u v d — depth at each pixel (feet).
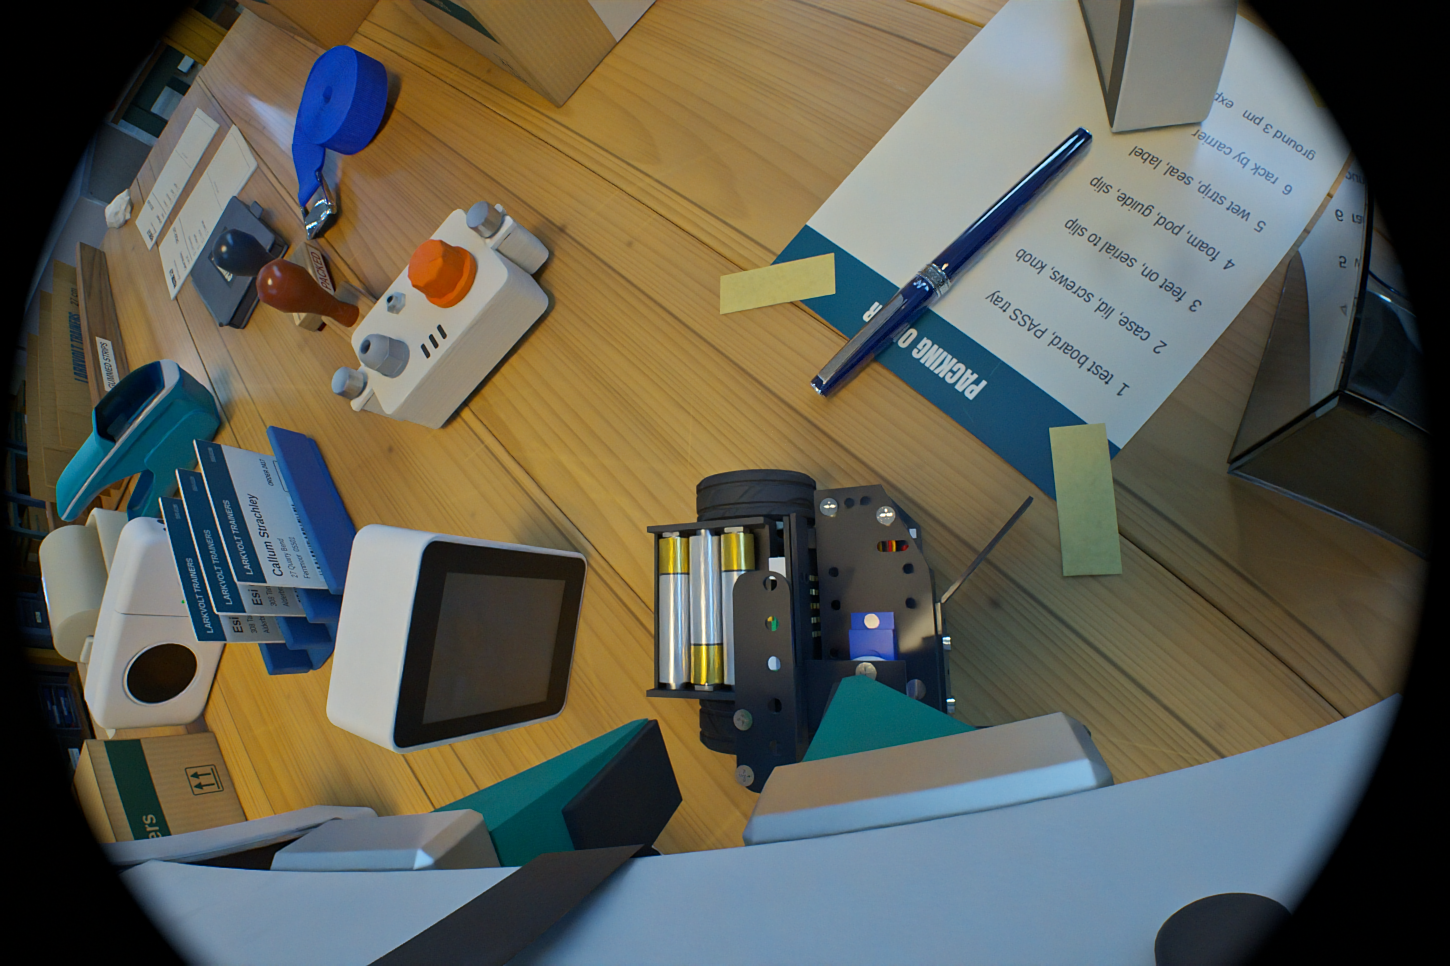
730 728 0.615
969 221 0.751
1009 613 0.660
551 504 0.930
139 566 1.008
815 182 0.849
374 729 0.599
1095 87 0.713
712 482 0.676
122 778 0.956
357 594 0.641
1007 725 0.174
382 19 1.450
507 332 0.965
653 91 1.003
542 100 1.112
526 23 0.936
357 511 1.105
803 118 0.876
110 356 1.660
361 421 1.145
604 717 0.831
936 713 0.239
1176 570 0.602
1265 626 0.558
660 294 0.919
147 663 1.069
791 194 0.861
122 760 0.982
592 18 0.998
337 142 1.286
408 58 1.346
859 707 0.278
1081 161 0.707
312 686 1.079
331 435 1.177
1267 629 0.557
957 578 0.688
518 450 0.974
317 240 1.339
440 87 1.260
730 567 0.614
